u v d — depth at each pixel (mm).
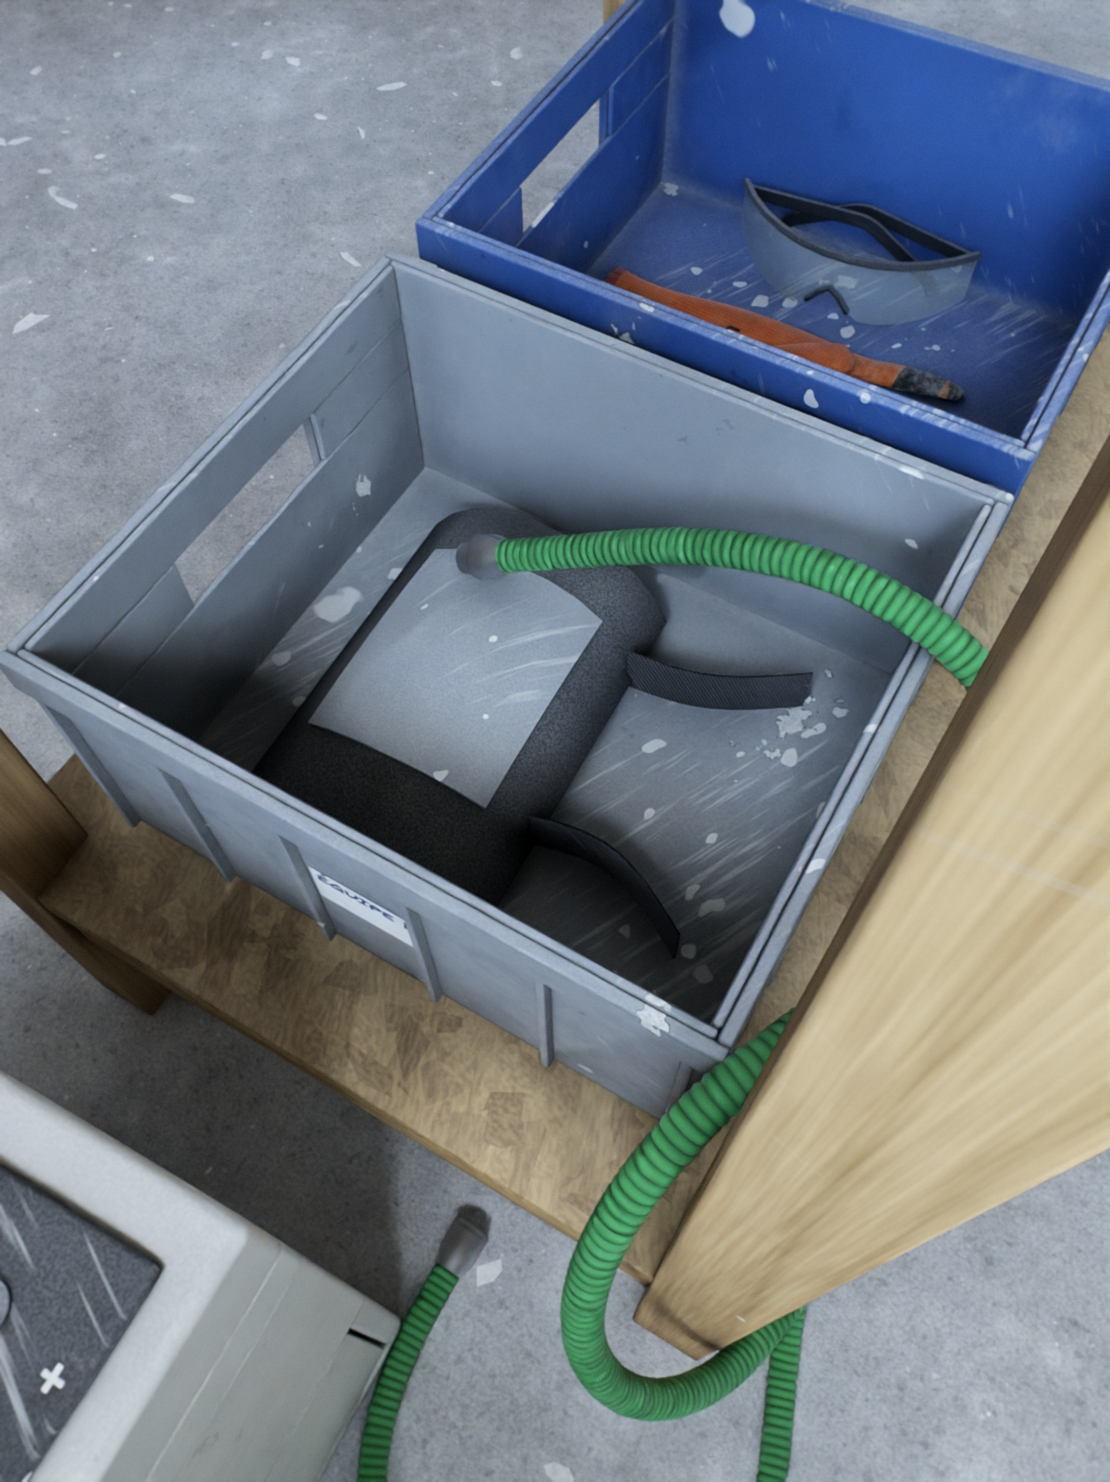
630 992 392
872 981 147
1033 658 88
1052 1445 619
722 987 531
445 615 570
